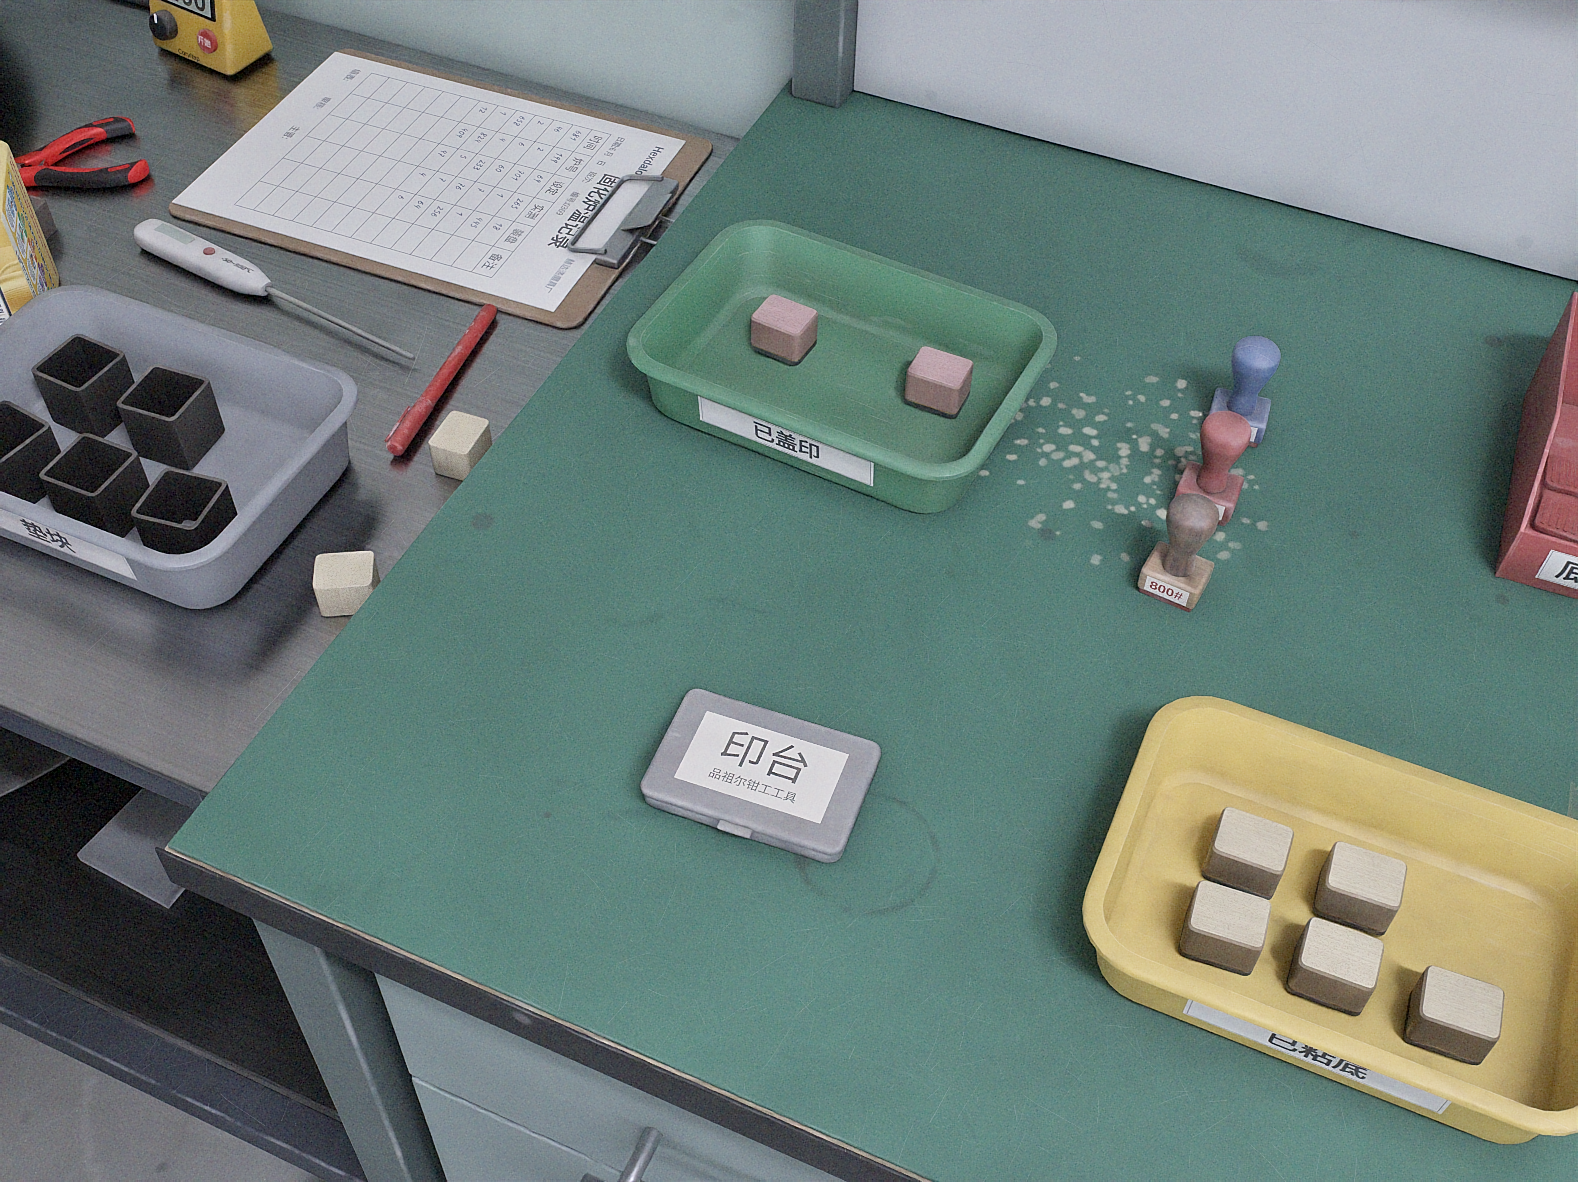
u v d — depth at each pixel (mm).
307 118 1231
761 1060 684
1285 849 723
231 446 1008
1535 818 715
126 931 1413
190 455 985
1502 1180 657
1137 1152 661
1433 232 1042
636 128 1231
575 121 1235
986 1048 689
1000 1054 688
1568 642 838
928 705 805
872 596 849
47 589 933
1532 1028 698
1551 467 909
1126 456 919
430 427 1025
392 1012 859
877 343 975
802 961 714
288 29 1317
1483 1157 663
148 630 916
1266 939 723
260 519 922
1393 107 996
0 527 944
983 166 1095
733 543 871
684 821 759
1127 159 1096
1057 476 908
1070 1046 690
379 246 1134
